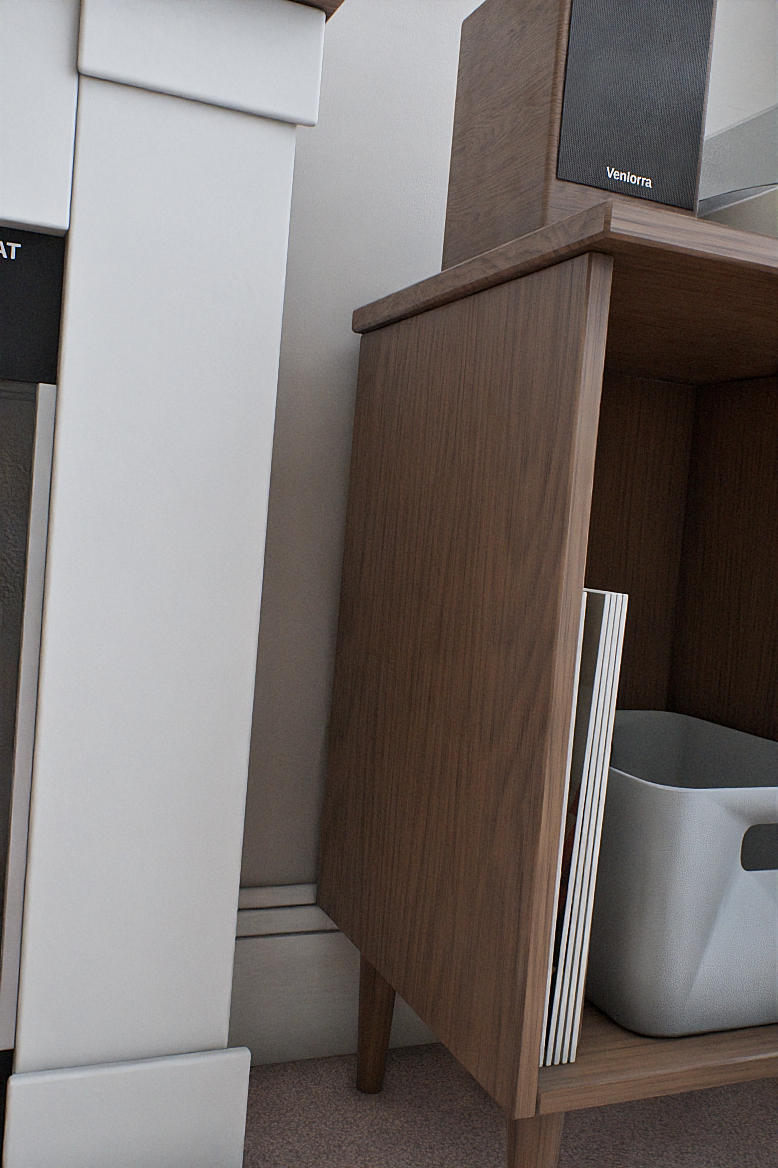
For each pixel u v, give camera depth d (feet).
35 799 2.363
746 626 3.402
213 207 2.406
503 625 2.317
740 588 3.437
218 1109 2.546
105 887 2.437
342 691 3.198
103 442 2.355
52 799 2.375
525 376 2.287
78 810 2.400
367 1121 3.072
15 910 2.402
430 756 2.616
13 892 2.397
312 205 3.235
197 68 2.336
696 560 3.644
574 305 2.122
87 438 2.341
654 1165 2.970
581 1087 2.236
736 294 2.346
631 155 2.453
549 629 2.143
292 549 3.300
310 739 3.374
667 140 2.487
